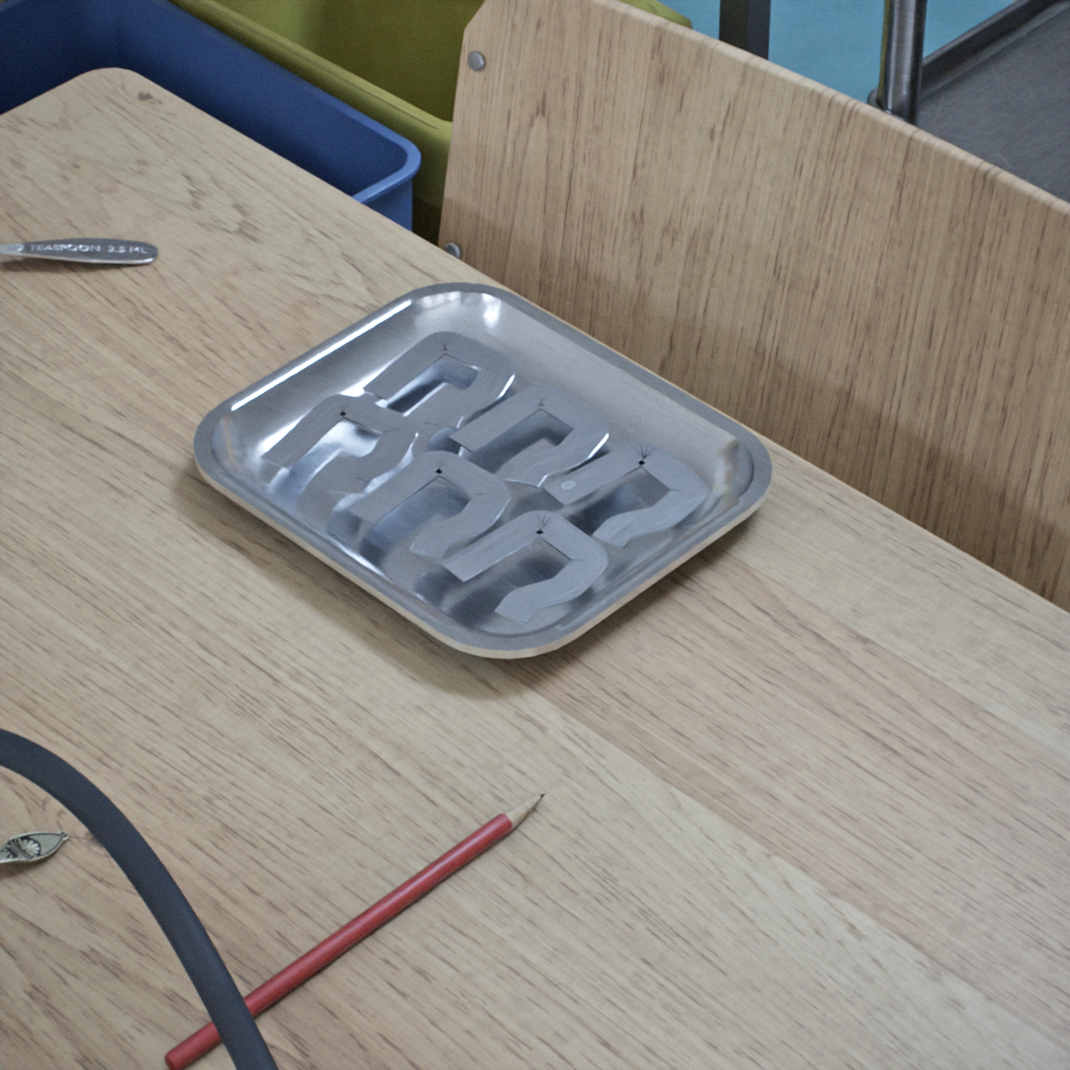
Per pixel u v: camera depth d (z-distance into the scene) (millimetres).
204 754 1135
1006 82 1874
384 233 1382
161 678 1165
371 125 1931
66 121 1453
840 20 2309
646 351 1456
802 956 1058
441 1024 1037
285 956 1060
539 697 1155
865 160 1336
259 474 1252
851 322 1371
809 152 1355
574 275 1465
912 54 1795
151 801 1117
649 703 1152
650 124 1405
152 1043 1032
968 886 1081
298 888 1084
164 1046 1031
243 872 1090
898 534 1223
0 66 2060
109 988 1050
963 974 1051
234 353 1317
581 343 1290
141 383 1302
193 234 1383
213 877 1088
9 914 1076
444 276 1357
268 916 1074
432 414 1265
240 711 1152
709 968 1054
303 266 1364
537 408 1268
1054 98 1860
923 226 1326
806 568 1208
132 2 2065
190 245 1377
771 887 1082
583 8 1401
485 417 1263
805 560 1212
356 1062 1025
